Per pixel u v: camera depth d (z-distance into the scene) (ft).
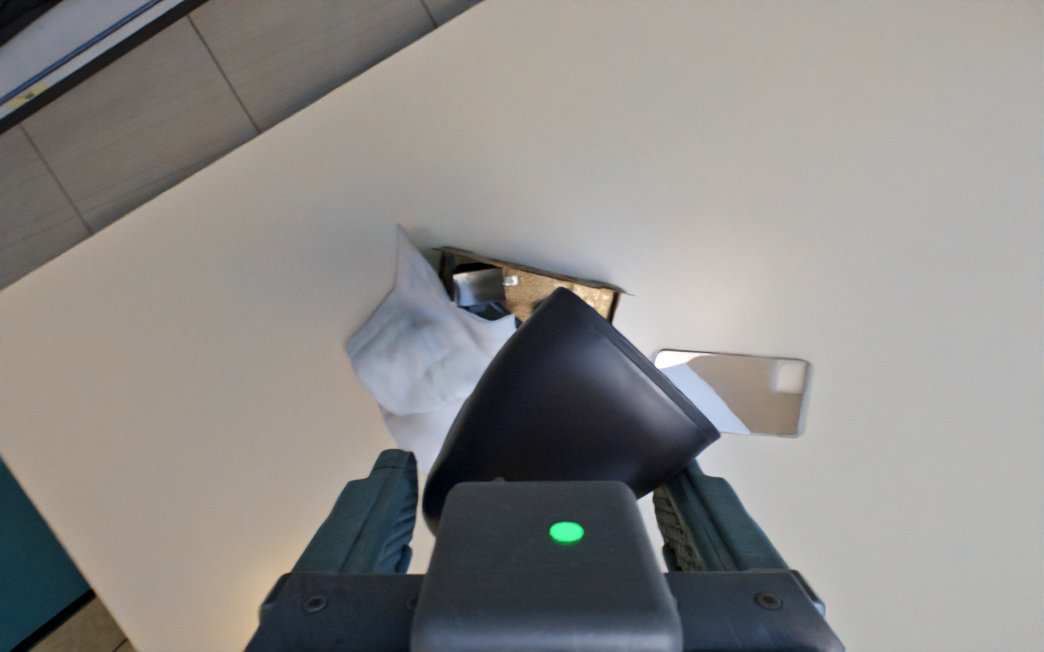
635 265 1.773
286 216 1.765
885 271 1.766
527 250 1.770
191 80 4.118
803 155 1.721
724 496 0.499
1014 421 1.827
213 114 4.149
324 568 0.406
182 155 4.192
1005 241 1.749
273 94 4.124
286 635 0.302
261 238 1.775
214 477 1.886
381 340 1.631
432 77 1.703
